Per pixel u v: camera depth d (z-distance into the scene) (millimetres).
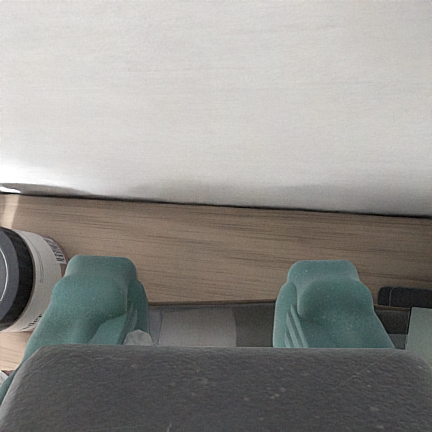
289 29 144
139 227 493
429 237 404
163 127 254
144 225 492
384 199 368
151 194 465
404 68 160
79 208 520
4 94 229
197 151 293
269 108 210
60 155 344
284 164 300
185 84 194
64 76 199
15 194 554
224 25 146
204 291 461
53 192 523
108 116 245
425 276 401
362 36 143
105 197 516
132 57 175
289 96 195
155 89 203
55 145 317
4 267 447
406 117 202
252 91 194
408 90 176
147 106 225
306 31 144
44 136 297
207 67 177
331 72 169
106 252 502
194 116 231
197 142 274
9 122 275
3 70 200
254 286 446
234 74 180
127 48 168
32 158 364
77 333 105
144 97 214
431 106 187
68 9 146
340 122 217
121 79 196
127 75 192
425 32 137
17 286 440
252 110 215
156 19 147
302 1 129
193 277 467
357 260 420
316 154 271
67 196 541
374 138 233
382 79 170
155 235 486
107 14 147
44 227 531
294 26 142
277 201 427
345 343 104
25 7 148
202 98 207
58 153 338
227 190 403
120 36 160
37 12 150
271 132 242
